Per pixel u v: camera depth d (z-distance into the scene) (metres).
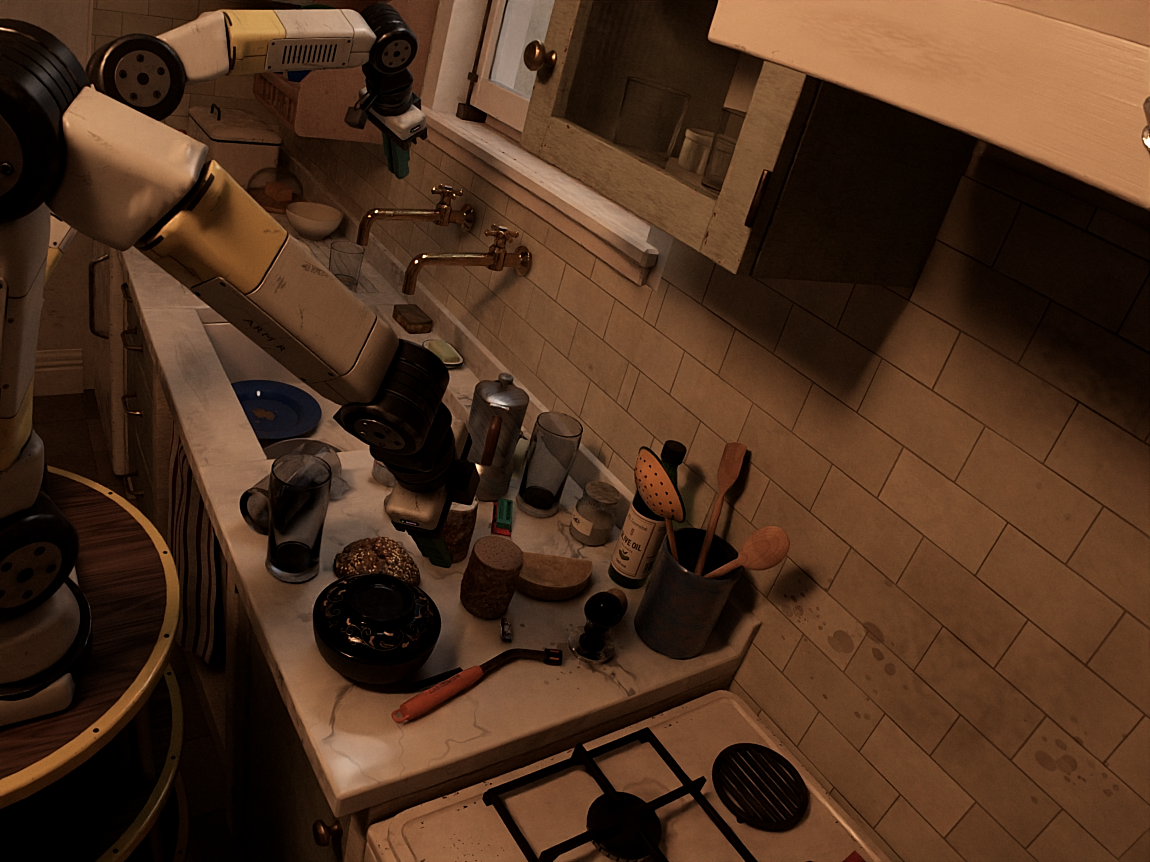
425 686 0.937
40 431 2.468
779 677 1.109
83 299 2.566
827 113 0.663
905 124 0.729
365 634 0.878
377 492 1.244
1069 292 0.754
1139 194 0.338
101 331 2.108
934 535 0.903
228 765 1.468
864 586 0.986
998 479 0.835
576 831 0.880
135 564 0.947
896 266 0.850
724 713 1.101
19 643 0.673
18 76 0.407
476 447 1.257
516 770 0.927
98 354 2.414
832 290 0.985
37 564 0.656
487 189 1.600
